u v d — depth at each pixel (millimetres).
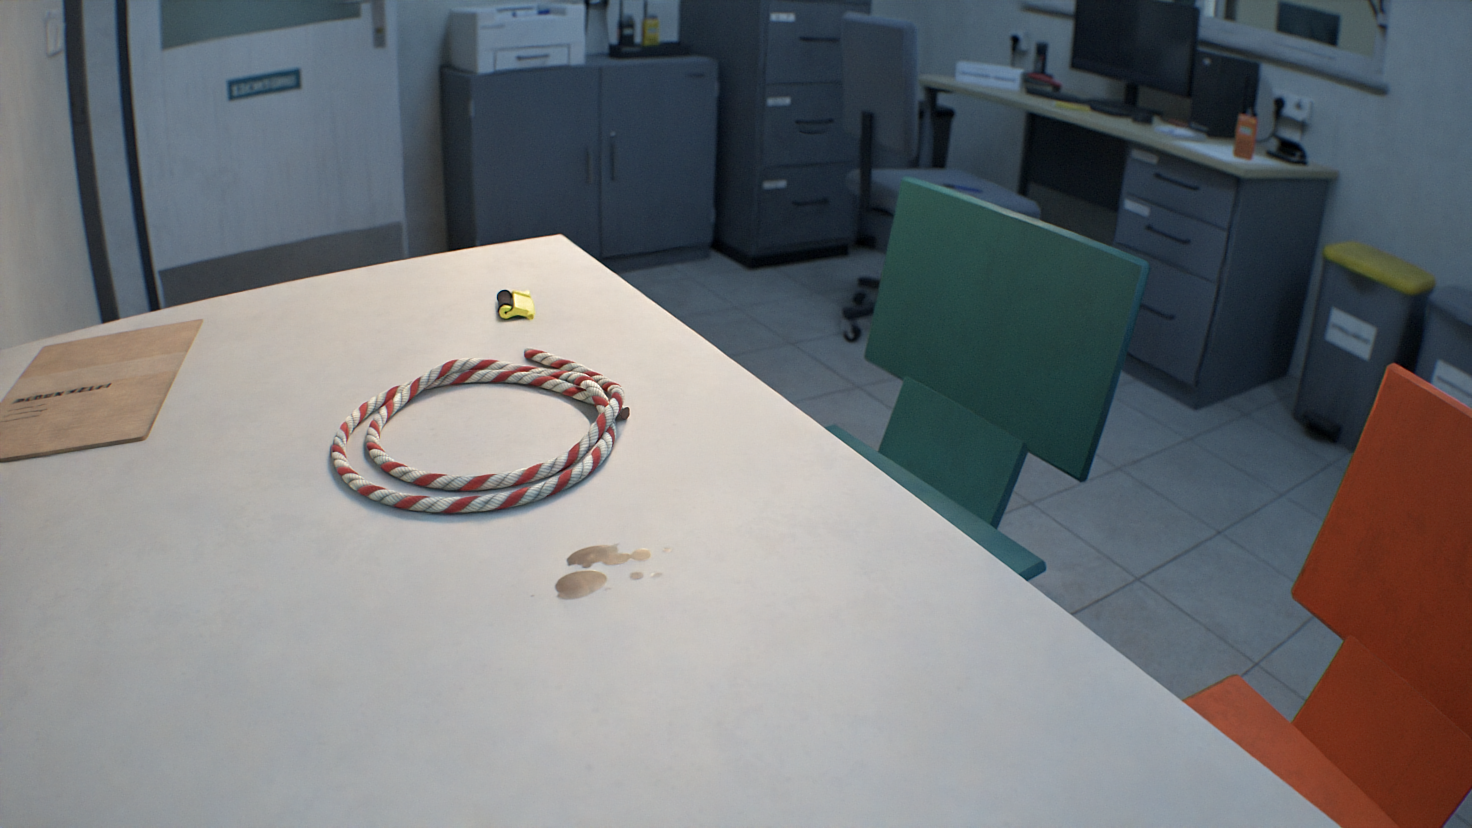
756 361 2637
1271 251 2369
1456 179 2043
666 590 536
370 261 3027
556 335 866
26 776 344
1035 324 1055
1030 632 508
